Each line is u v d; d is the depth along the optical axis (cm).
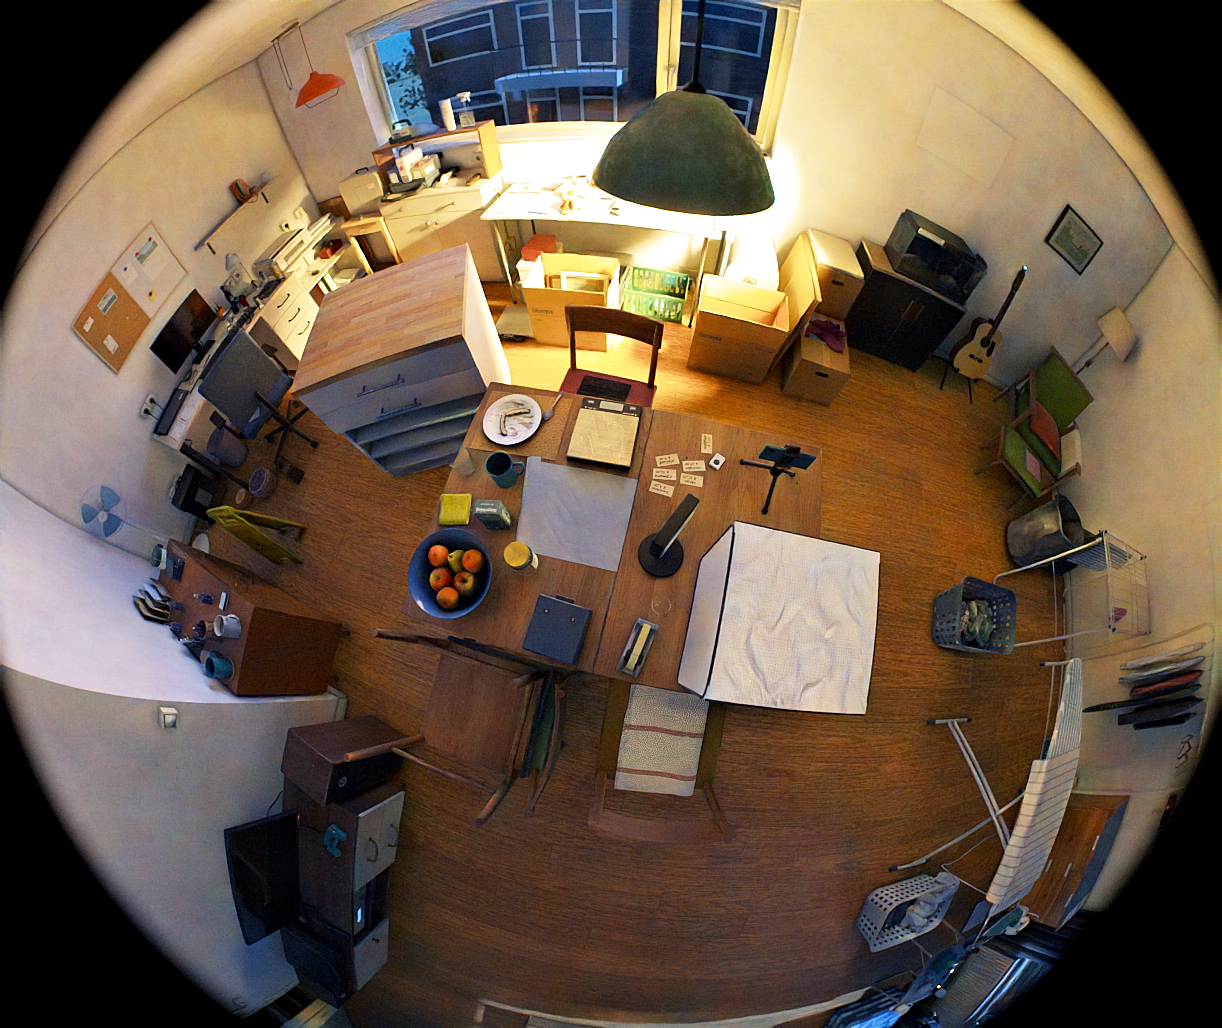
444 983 82.9
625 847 131.5
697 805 139.3
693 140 40.1
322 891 72.9
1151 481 77.7
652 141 41.6
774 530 74.1
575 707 158.2
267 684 105.4
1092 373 137.5
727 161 41.7
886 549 182.8
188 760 54.1
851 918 99.7
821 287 189.1
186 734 57.1
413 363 124.9
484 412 126.4
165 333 120.6
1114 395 114.1
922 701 149.7
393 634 90.0
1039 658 147.0
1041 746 120.2
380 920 90.6
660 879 123.8
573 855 129.7
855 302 199.8
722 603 69.0
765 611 68.0
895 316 195.6
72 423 60.5
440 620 101.1
